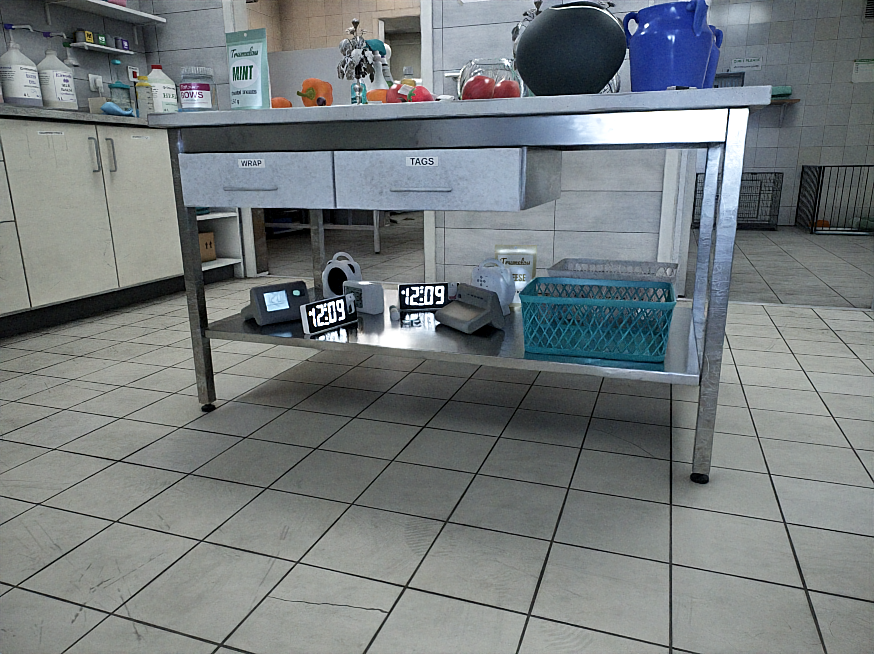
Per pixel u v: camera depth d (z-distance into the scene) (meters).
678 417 1.705
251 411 1.776
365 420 1.705
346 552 1.126
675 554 1.111
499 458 1.478
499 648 0.900
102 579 1.060
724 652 0.889
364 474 1.408
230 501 1.301
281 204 1.511
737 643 0.906
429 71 3.234
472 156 1.328
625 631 0.930
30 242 2.567
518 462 1.457
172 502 1.300
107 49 3.427
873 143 6.240
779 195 6.178
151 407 1.814
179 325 2.747
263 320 1.737
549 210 3.213
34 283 2.597
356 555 1.117
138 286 3.212
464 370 2.109
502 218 3.305
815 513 1.236
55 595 1.023
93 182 2.824
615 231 3.130
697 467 1.348
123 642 0.920
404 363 2.190
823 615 0.960
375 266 4.287
